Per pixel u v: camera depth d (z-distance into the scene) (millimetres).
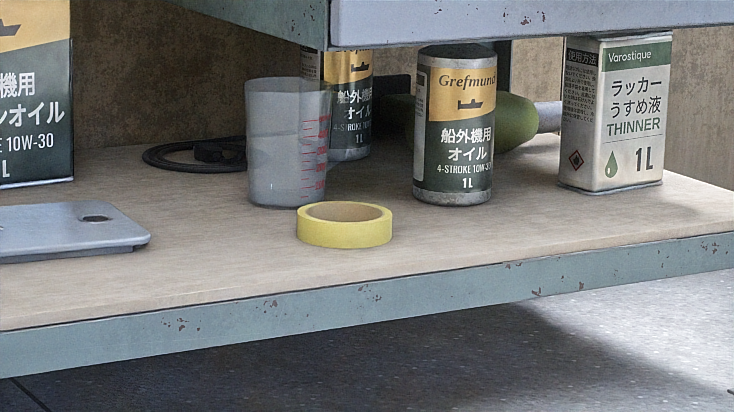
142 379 2023
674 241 1887
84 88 2202
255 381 2027
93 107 2214
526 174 2108
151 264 1700
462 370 2084
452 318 2273
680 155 2707
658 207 1973
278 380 2032
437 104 1923
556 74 2558
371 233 1778
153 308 1602
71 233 1737
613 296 2386
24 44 1943
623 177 2035
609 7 1774
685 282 2460
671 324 2276
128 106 2237
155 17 2229
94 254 1723
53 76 1970
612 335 2226
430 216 1905
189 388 1999
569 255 1820
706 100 2709
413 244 1796
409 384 2032
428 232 1842
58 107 1982
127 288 1623
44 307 1562
